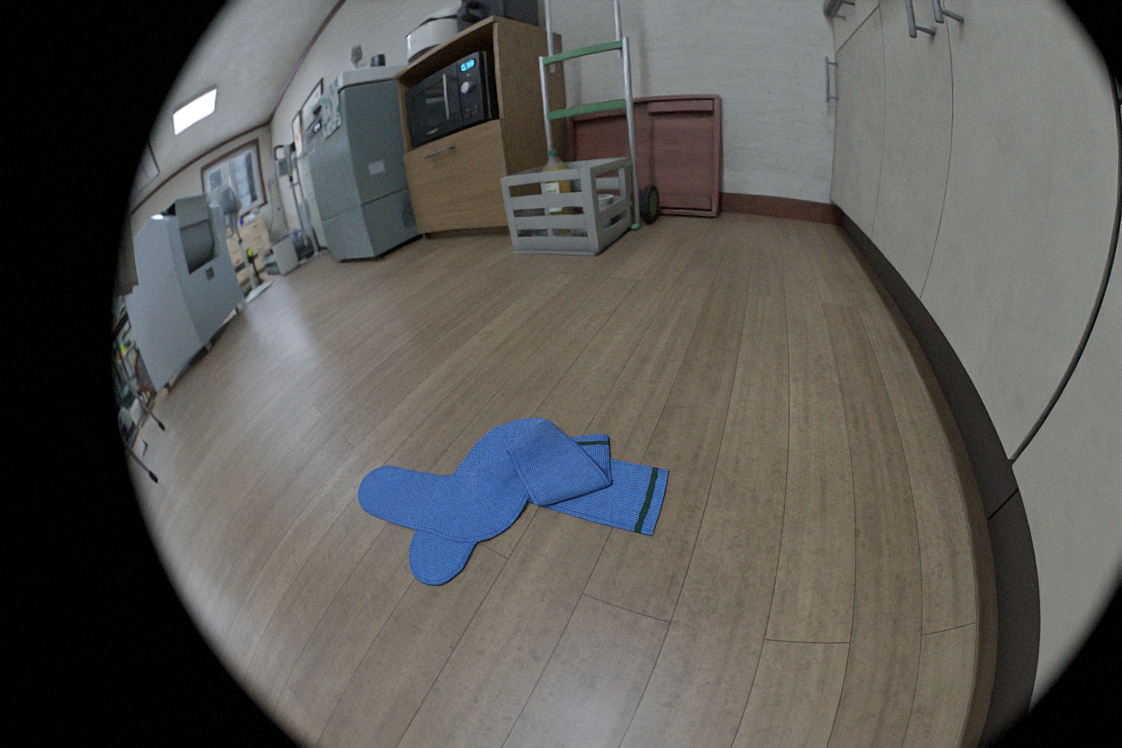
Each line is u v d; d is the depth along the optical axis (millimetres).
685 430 362
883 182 519
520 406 403
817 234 975
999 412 178
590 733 110
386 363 491
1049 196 102
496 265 855
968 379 295
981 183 206
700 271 728
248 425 314
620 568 234
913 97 322
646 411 390
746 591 208
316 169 953
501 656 159
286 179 2255
